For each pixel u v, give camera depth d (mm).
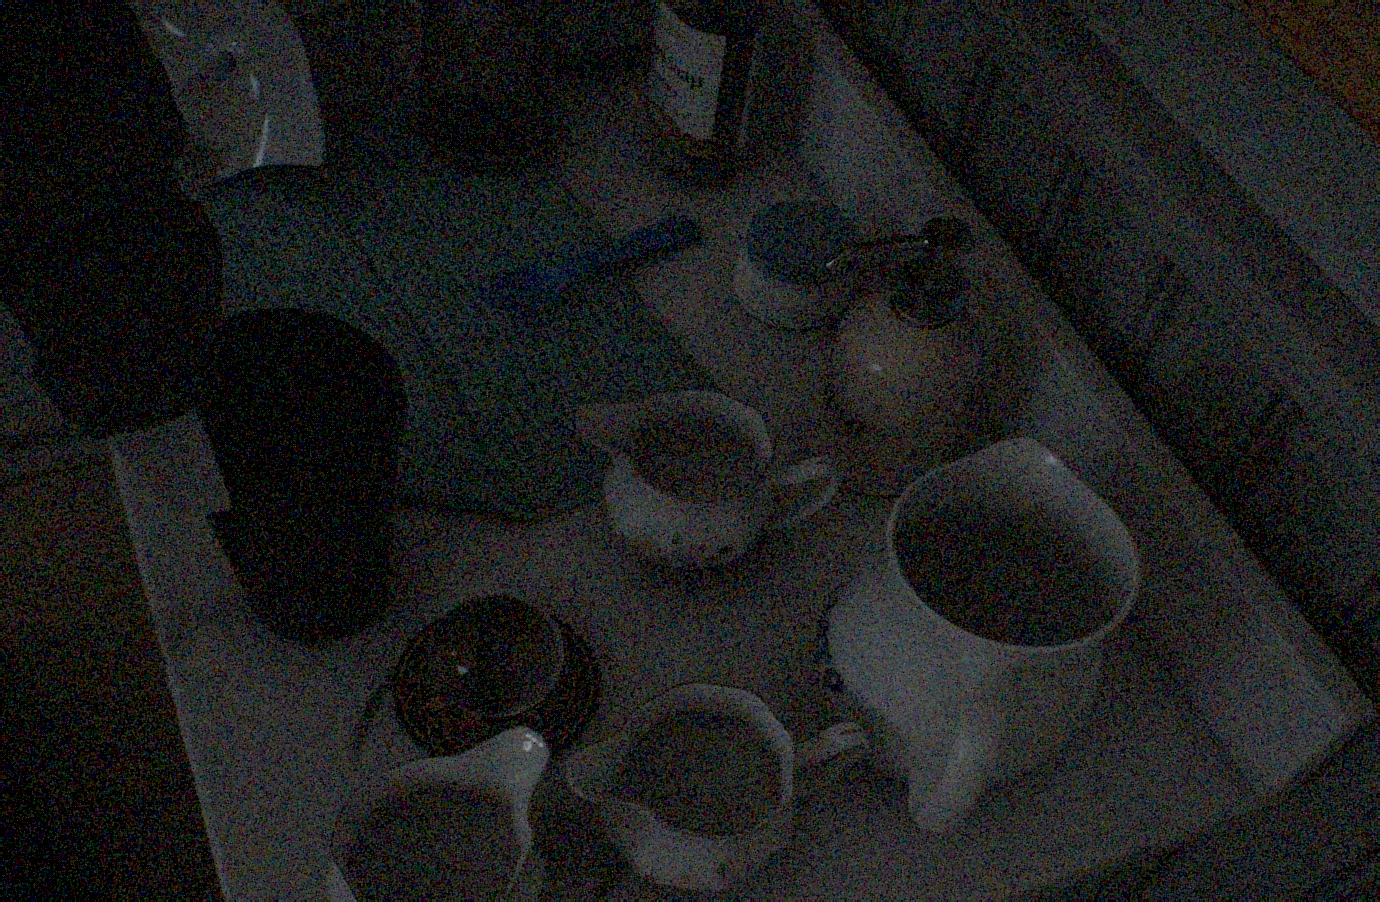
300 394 569
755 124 972
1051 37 728
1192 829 680
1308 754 646
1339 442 626
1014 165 806
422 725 666
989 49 785
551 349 825
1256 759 681
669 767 656
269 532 592
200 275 527
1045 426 770
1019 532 655
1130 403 723
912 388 703
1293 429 670
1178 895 860
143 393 492
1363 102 368
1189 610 697
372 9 881
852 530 767
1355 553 645
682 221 896
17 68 419
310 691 677
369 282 845
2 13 414
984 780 548
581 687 687
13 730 1525
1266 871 773
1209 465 722
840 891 641
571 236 885
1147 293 729
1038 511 631
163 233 501
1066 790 683
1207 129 677
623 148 944
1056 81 715
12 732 1523
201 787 643
